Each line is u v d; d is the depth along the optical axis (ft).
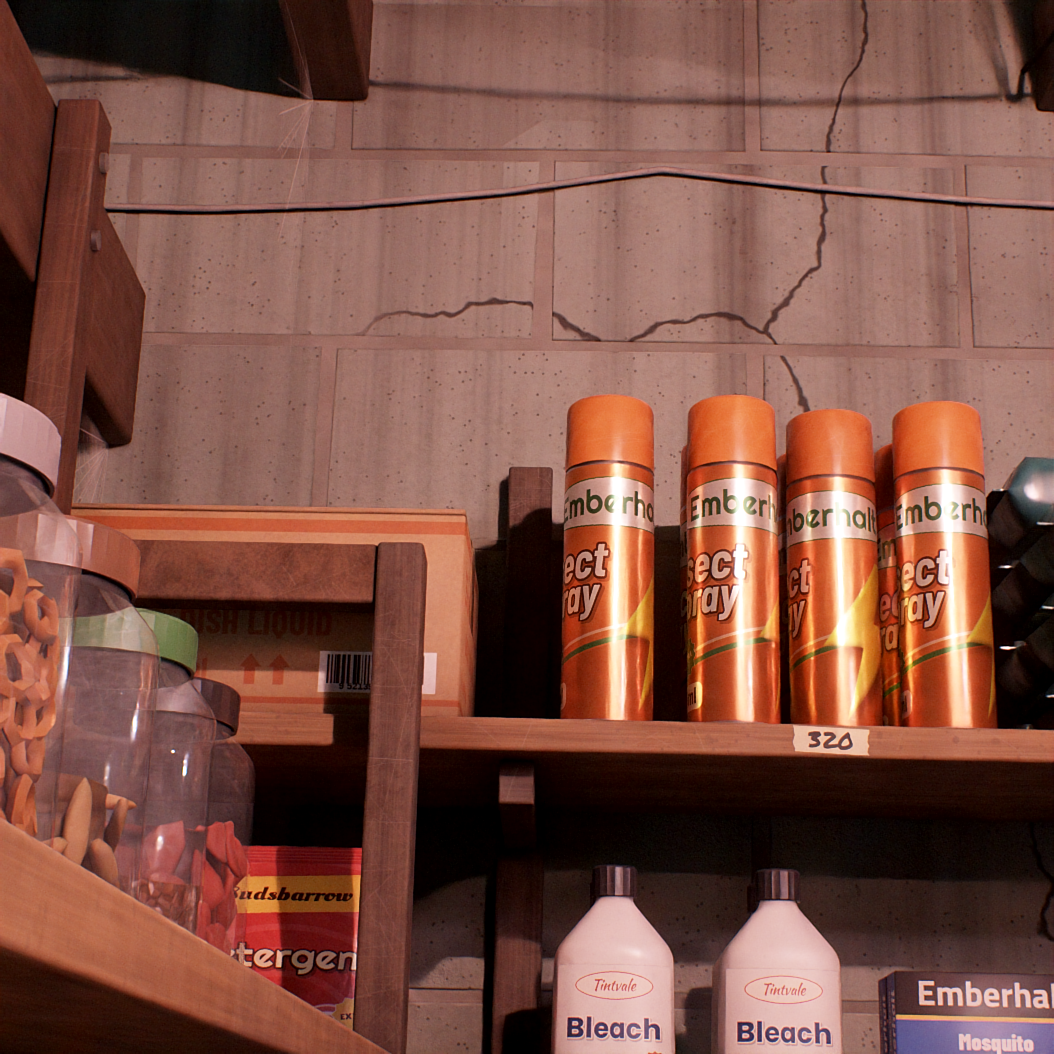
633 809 4.744
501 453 5.194
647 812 4.780
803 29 5.595
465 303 5.336
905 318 5.301
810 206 5.413
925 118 5.497
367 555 4.025
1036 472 4.680
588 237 5.392
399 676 3.922
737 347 5.290
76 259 4.228
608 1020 3.953
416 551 4.005
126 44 5.610
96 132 4.333
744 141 5.486
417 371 5.272
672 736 4.081
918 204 5.410
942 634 4.220
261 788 4.599
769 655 4.226
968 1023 3.942
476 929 4.794
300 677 4.201
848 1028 4.709
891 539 4.585
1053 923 4.782
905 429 4.416
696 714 4.204
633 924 4.049
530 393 5.247
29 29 5.631
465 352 5.287
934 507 4.315
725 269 5.355
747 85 5.548
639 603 4.275
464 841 4.863
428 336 5.311
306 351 5.291
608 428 4.380
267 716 4.107
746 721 4.151
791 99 5.522
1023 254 5.356
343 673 4.202
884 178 5.438
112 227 4.931
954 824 4.863
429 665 4.203
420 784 4.493
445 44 5.594
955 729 4.079
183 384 5.266
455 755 4.151
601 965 3.990
